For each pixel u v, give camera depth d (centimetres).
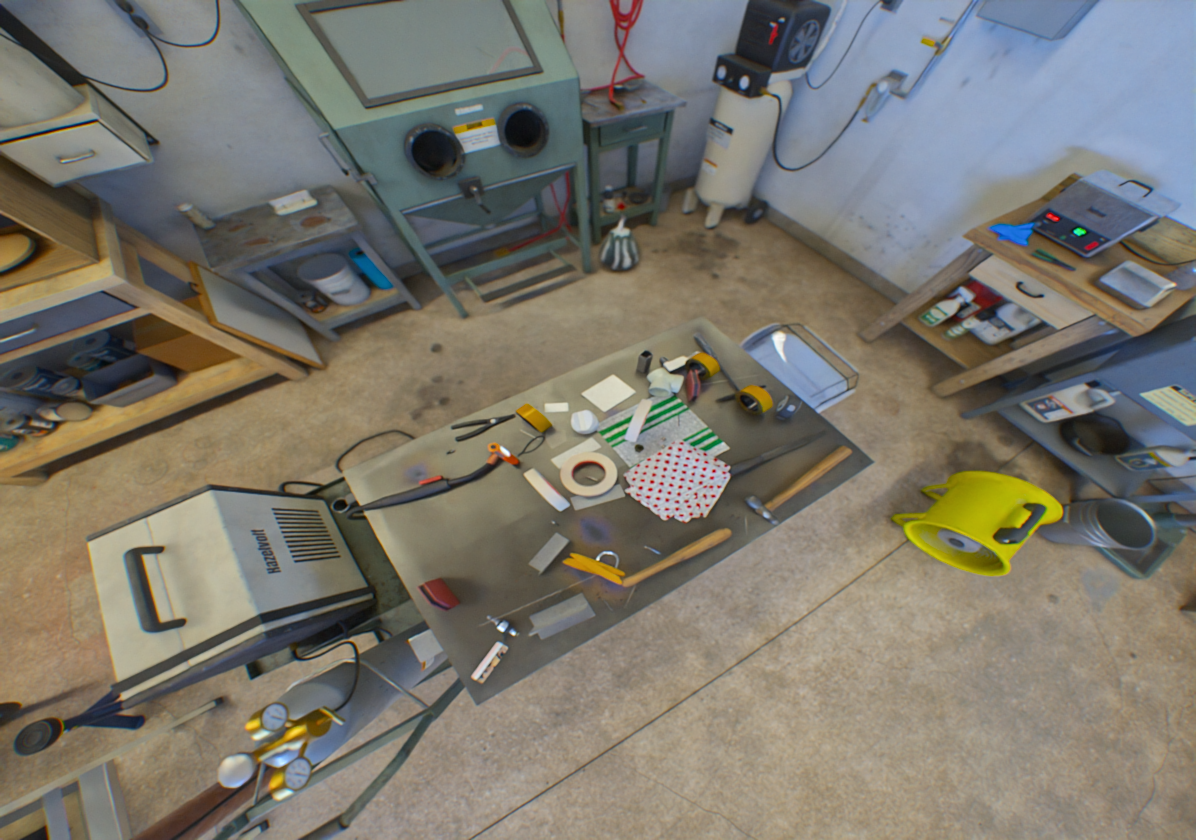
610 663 136.0
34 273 102.9
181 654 57.3
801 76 182.1
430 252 216.9
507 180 146.6
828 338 210.1
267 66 116.3
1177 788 119.5
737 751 124.0
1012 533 119.1
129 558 59.3
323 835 47.5
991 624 144.2
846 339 210.2
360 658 81.8
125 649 57.5
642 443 87.8
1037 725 128.3
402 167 122.4
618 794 117.7
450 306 213.5
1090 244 120.8
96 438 154.7
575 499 81.5
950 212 172.4
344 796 114.9
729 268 233.9
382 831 111.2
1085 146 126.1
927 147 162.6
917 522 141.0
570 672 134.3
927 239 188.2
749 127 183.8
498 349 200.2
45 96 87.1
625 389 94.3
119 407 157.6
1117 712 130.3
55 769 114.2
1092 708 130.9
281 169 144.1
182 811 64.8
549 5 137.7
